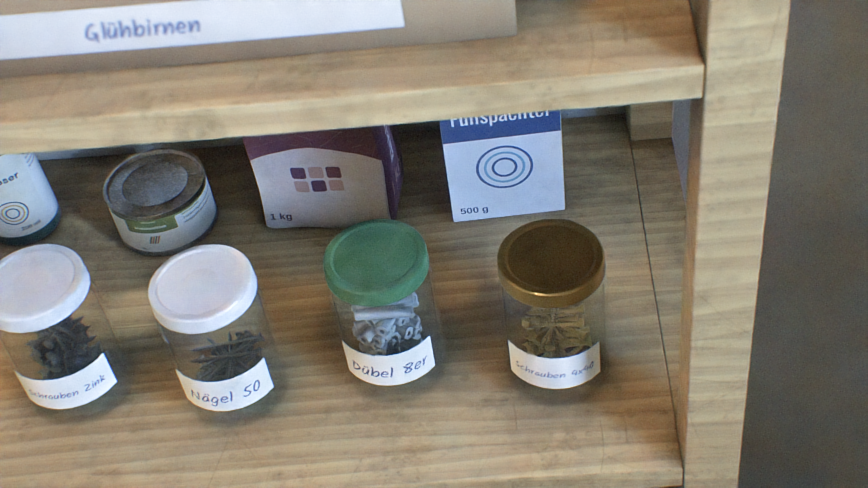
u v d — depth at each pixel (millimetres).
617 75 577
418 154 1052
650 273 929
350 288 794
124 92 609
